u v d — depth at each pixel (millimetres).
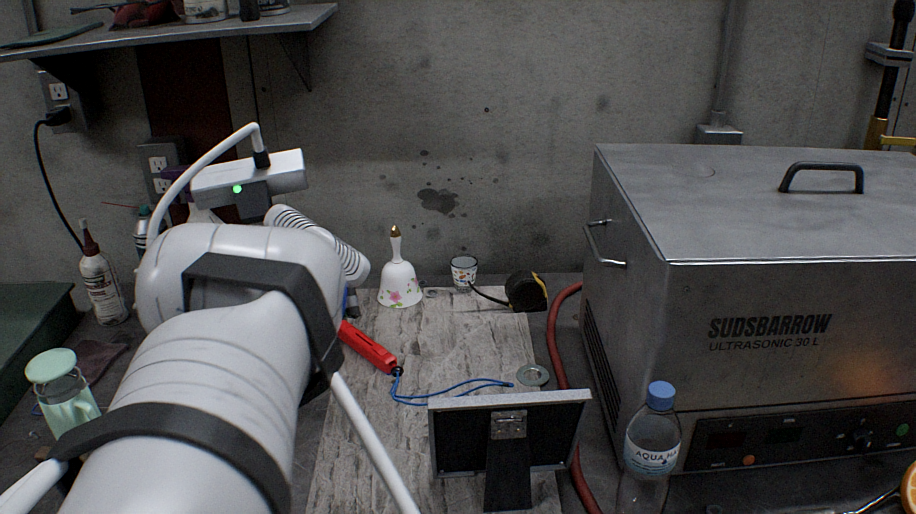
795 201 747
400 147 1119
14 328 978
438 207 1178
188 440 174
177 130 1081
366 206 1175
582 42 1032
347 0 984
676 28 1021
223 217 1174
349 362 1008
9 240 1177
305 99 1067
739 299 642
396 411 910
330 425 884
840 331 670
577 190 1172
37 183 1117
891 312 660
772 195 762
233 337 226
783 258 623
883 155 913
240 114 1073
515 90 1072
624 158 867
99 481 157
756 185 789
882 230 680
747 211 719
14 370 925
